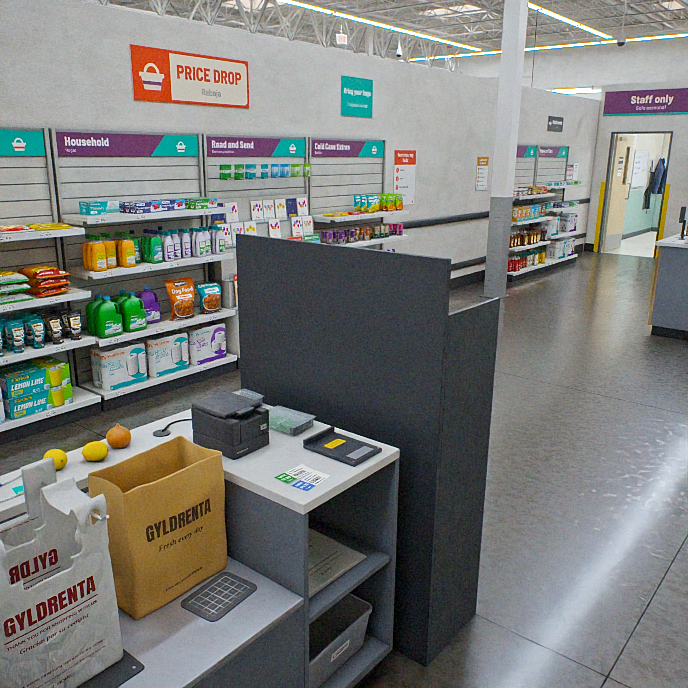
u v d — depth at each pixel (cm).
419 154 753.0
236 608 174.0
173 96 489.0
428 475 211.4
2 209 406.2
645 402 478.7
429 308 197.9
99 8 434.4
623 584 275.5
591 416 452.0
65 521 154.6
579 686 222.4
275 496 177.0
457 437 216.0
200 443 203.1
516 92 754.2
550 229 1003.7
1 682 132.4
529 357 581.8
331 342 225.7
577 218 1173.5
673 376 535.6
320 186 628.1
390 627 220.1
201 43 500.2
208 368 514.6
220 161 529.6
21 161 409.8
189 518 175.7
